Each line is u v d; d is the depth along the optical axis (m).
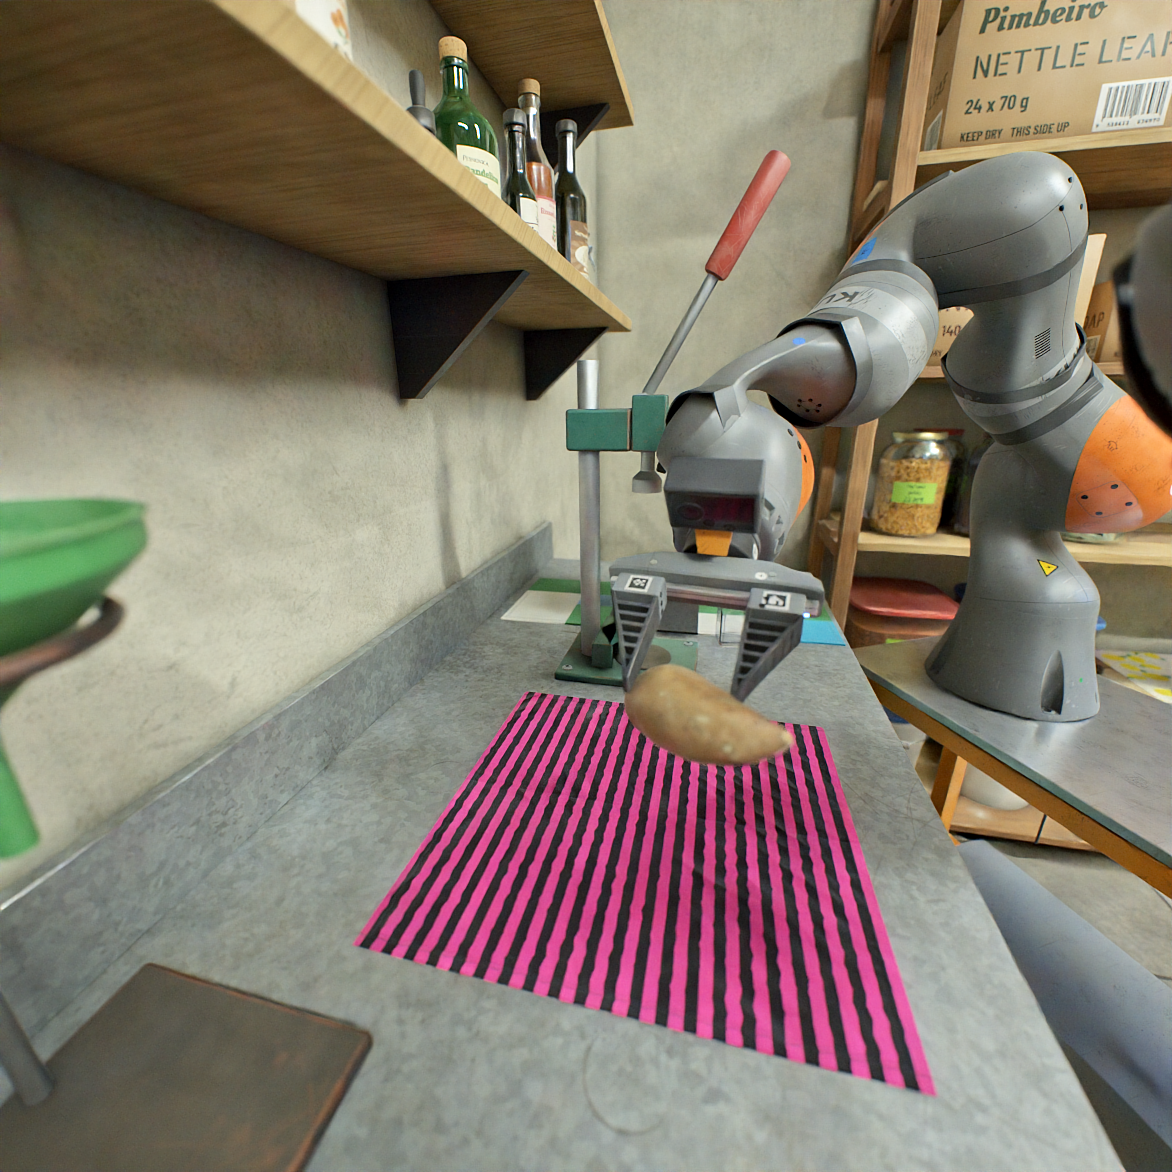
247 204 0.365
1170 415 0.208
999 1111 0.265
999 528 0.821
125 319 0.342
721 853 0.423
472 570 0.874
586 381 0.620
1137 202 1.193
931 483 1.219
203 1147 0.248
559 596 0.997
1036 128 0.980
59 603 0.149
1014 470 0.773
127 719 0.360
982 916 0.368
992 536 0.830
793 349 0.496
